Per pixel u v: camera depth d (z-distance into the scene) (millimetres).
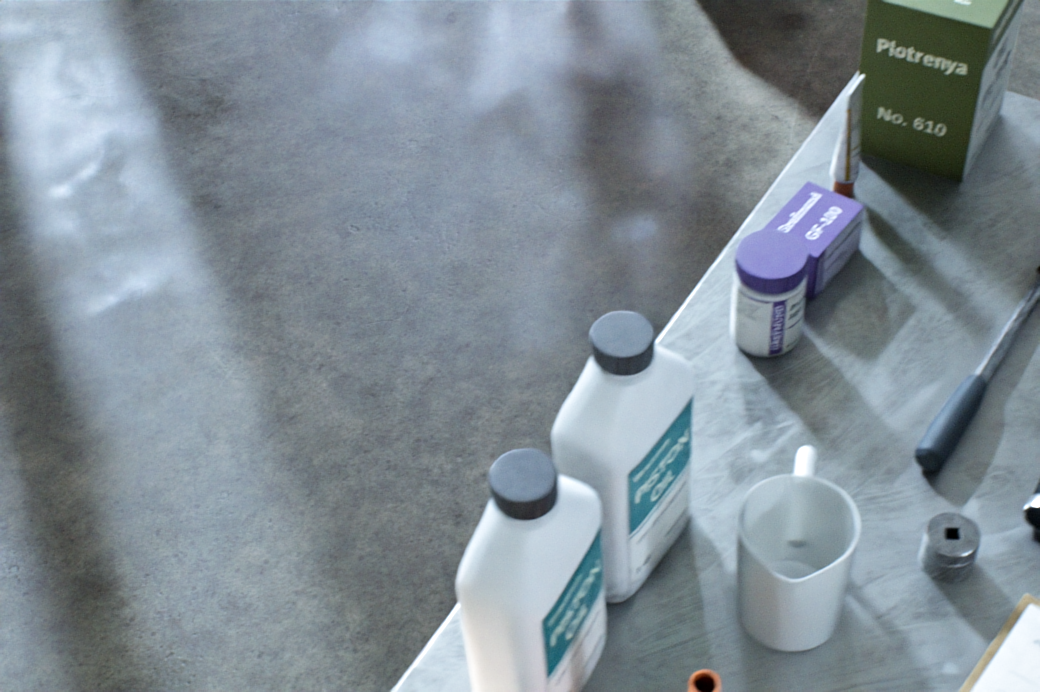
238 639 2220
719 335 1298
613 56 3027
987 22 1280
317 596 2259
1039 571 1128
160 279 2710
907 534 1156
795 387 1256
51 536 2363
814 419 1233
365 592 2257
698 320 1311
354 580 2272
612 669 1100
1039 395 1233
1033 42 2965
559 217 2742
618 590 1121
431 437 2437
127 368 2578
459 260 2690
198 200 2837
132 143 2956
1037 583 1121
